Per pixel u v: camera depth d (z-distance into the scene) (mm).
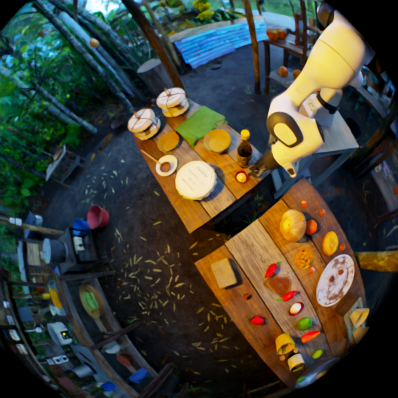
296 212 351
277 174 1094
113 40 1561
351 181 805
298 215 341
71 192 2449
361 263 189
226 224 1284
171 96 792
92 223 1804
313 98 416
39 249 2063
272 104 326
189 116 888
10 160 1663
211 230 1227
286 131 285
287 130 281
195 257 1288
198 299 1128
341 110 971
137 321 1213
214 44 1952
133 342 1111
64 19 624
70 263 1231
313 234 353
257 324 295
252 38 831
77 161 2333
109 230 1774
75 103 2926
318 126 232
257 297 363
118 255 1605
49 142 3442
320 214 352
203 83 2035
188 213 690
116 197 1899
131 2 332
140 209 1689
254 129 1461
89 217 1811
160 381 539
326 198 935
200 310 1075
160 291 1283
